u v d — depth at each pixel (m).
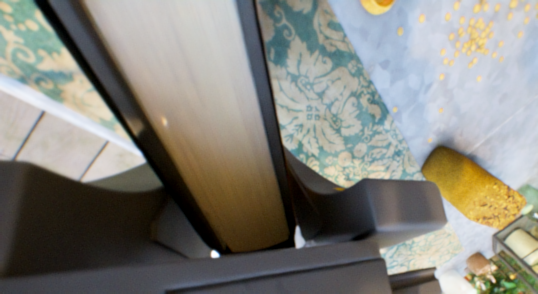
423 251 0.645
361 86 0.275
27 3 0.152
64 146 0.797
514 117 0.425
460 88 0.335
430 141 0.377
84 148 0.821
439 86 0.319
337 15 0.222
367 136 0.324
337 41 0.235
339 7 0.219
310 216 0.072
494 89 0.362
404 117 0.329
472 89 0.345
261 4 0.196
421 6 0.246
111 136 0.214
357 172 0.360
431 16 0.256
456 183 0.341
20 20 0.155
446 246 0.686
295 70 0.237
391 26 0.247
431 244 0.636
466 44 0.290
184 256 0.068
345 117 0.293
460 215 0.594
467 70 0.320
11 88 0.173
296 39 0.221
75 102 0.190
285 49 0.223
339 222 0.053
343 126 0.300
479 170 0.330
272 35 0.212
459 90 0.337
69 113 0.193
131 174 0.059
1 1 0.148
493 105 0.384
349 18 0.227
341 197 0.050
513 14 0.293
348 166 0.345
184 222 0.067
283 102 0.253
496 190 0.318
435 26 0.265
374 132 0.325
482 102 0.370
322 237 0.067
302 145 0.294
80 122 0.200
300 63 0.235
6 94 0.673
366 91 0.281
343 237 0.053
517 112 0.420
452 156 0.360
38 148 0.774
